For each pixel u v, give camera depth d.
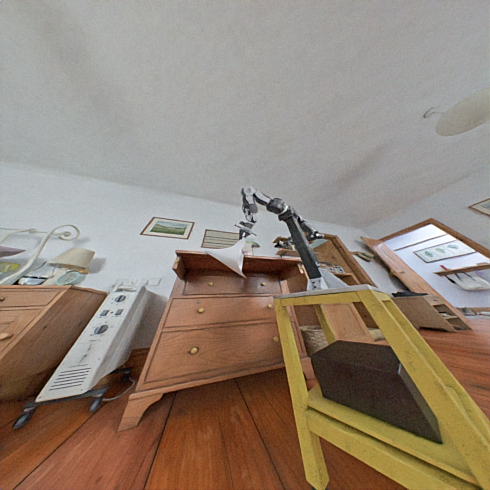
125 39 0.876
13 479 0.294
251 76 1.042
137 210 1.610
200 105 1.175
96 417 0.462
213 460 0.310
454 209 2.085
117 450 0.345
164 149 1.478
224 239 1.682
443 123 1.125
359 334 0.924
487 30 0.911
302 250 0.659
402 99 1.205
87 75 0.999
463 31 0.910
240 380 0.648
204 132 1.355
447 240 2.847
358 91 1.145
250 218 0.772
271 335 0.710
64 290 0.652
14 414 0.498
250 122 1.300
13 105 1.119
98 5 0.776
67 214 1.305
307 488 0.254
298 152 1.578
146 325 0.906
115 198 1.642
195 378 0.523
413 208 2.532
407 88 1.143
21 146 1.386
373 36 0.911
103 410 0.494
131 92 1.086
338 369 0.323
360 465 0.285
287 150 1.551
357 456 0.224
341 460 0.296
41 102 1.112
